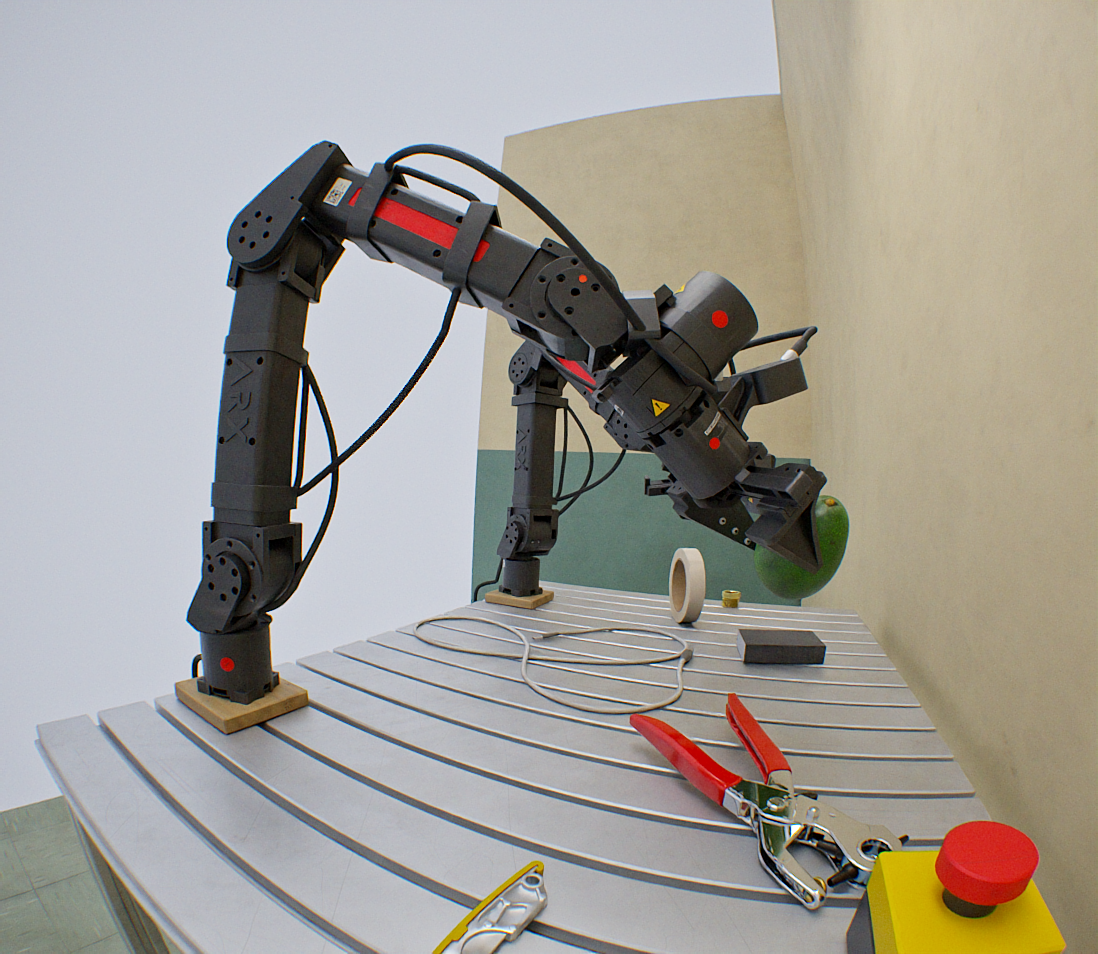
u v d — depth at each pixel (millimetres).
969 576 413
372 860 215
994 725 297
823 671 505
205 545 331
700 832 245
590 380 707
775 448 2473
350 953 140
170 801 214
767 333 2506
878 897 128
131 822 174
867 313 959
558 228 254
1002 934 79
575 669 530
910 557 636
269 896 170
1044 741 216
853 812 243
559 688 476
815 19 911
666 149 2756
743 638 572
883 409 850
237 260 322
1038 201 241
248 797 234
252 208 324
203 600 318
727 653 586
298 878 178
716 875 205
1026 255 278
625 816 265
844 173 1018
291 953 130
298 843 205
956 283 444
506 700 438
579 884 203
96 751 222
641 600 881
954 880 101
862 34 577
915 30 368
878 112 621
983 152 311
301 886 173
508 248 331
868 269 907
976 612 383
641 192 2812
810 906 166
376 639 576
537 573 828
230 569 318
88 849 203
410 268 373
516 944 159
